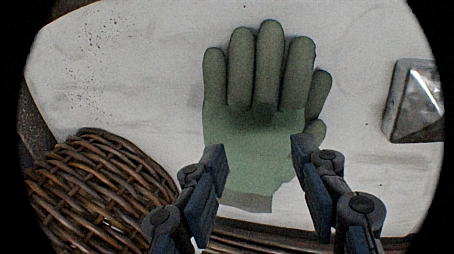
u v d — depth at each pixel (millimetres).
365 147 187
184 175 92
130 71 204
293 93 146
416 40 121
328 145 197
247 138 180
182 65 186
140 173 261
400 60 132
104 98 238
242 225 335
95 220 188
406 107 133
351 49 141
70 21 184
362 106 165
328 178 70
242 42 135
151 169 270
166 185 305
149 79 204
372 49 137
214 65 148
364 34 133
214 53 145
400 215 231
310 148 93
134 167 258
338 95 165
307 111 167
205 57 149
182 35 168
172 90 205
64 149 240
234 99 160
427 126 130
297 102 150
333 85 161
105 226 191
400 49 130
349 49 142
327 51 147
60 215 163
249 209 251
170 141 253
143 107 230
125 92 223
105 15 173
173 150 262
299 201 260
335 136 189
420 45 122
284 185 248
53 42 206
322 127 159
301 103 151
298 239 287
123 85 218
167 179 289
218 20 154
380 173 200
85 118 273
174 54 181
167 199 286
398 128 145
